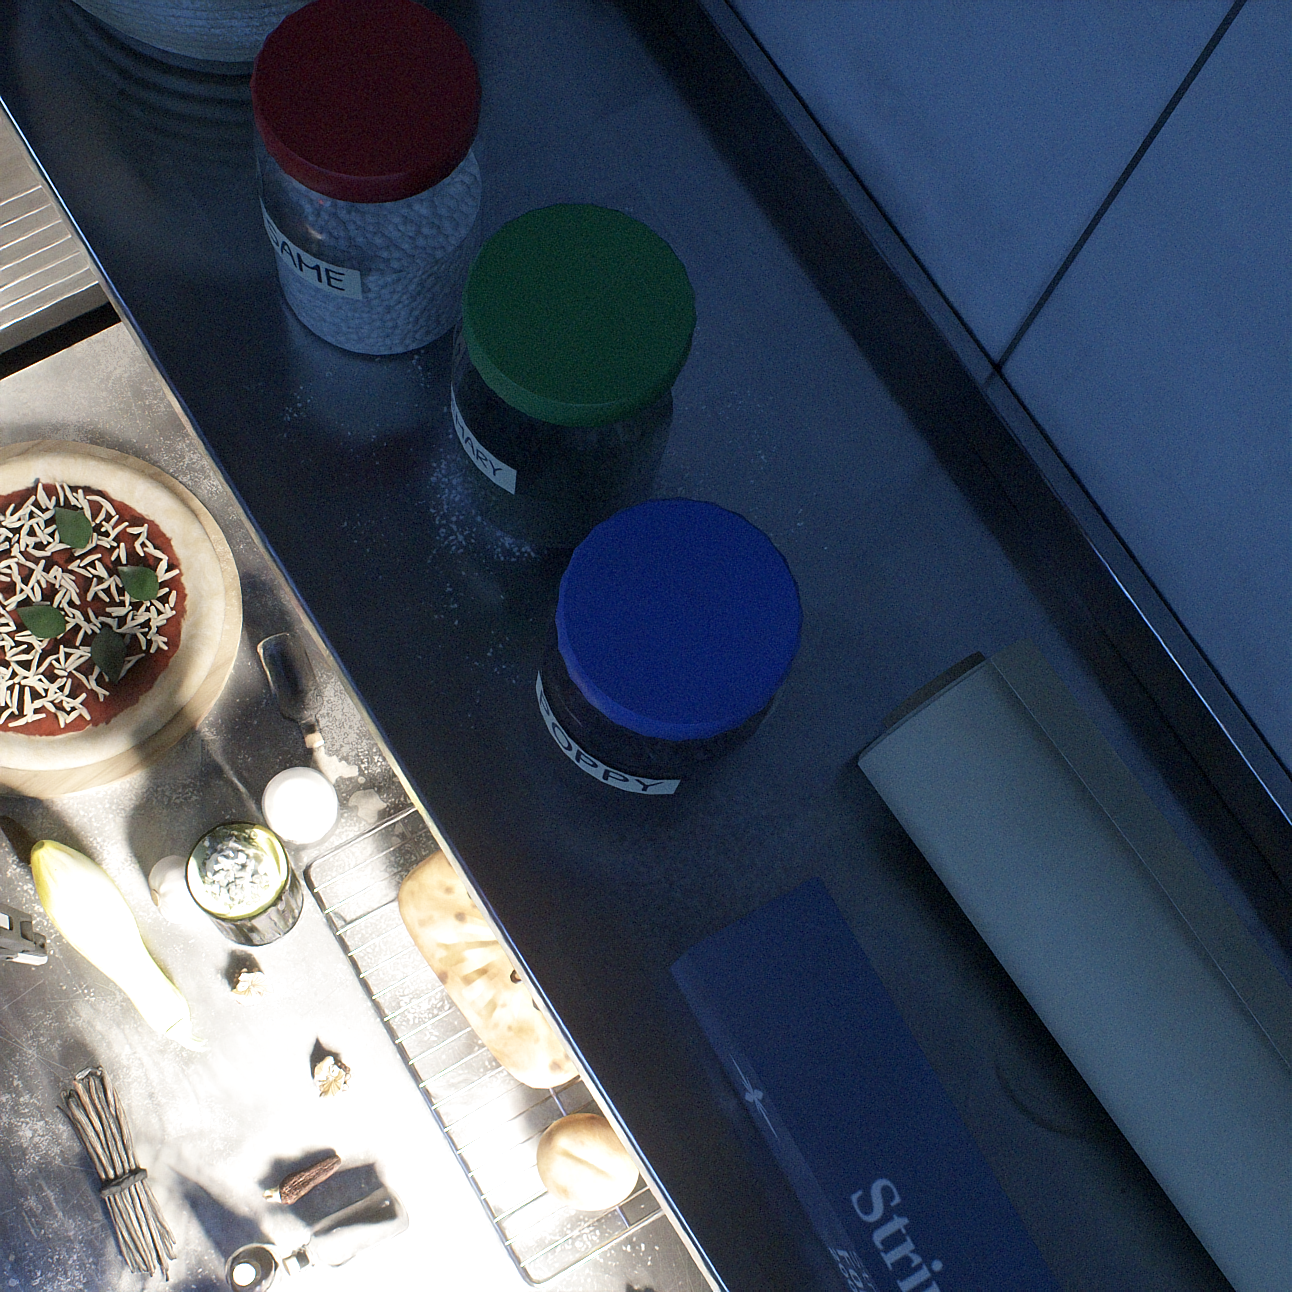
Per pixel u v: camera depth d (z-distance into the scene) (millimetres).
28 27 734
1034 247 640
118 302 704
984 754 608
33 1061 1391
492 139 746
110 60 734
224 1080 1405
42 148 718
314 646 1524
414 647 674
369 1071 1422
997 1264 578
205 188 722
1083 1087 655
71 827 1450
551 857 656
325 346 707
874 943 662
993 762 608
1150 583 689
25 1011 1402
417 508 691
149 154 723
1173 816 692
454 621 679
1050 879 601
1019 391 702
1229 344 570
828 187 723
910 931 665
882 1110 589
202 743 1484
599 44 767
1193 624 676
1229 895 685
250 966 1435
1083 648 709
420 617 678
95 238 709
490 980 1401
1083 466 688
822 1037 594
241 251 715
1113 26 539
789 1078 588
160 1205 1371
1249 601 635
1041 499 701
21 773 1447
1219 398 589
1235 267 548
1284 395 559
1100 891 598
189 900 1396
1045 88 585
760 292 740
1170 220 564
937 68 635
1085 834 602
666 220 745
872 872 670
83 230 709
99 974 1418
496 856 653
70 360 1575
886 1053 595
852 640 697
